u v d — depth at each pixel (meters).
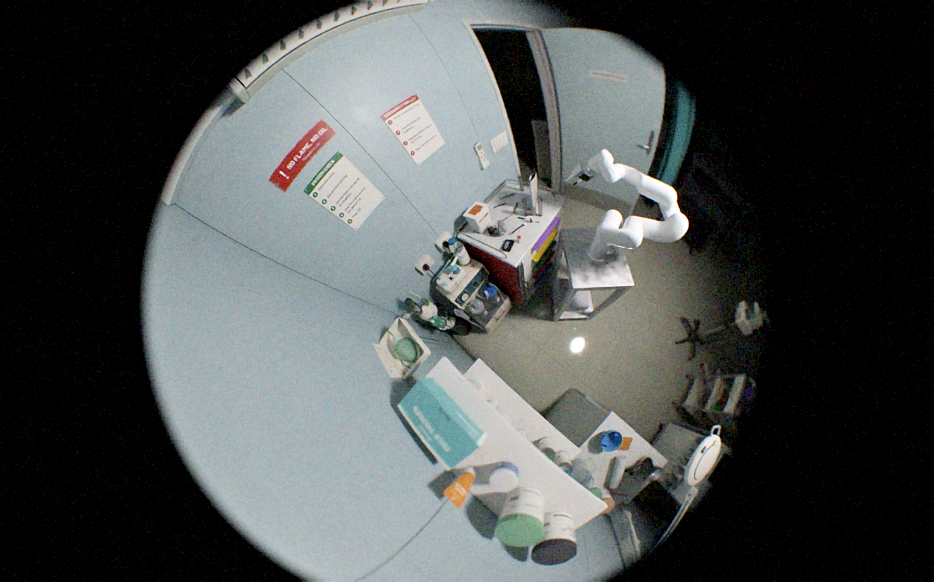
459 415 0.335
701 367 0.507
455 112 0.538
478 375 0.701
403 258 0.929
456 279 1.044
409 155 0.587
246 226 0.295
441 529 0.148
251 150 0.162
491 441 0.311
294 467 0.113
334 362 0.387
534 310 1.595
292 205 0.400
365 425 0.297
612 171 0.389
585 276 0.739
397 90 0.339
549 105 0.848
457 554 0.098
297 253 0.512
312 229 0.511
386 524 0.119
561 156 1.337
